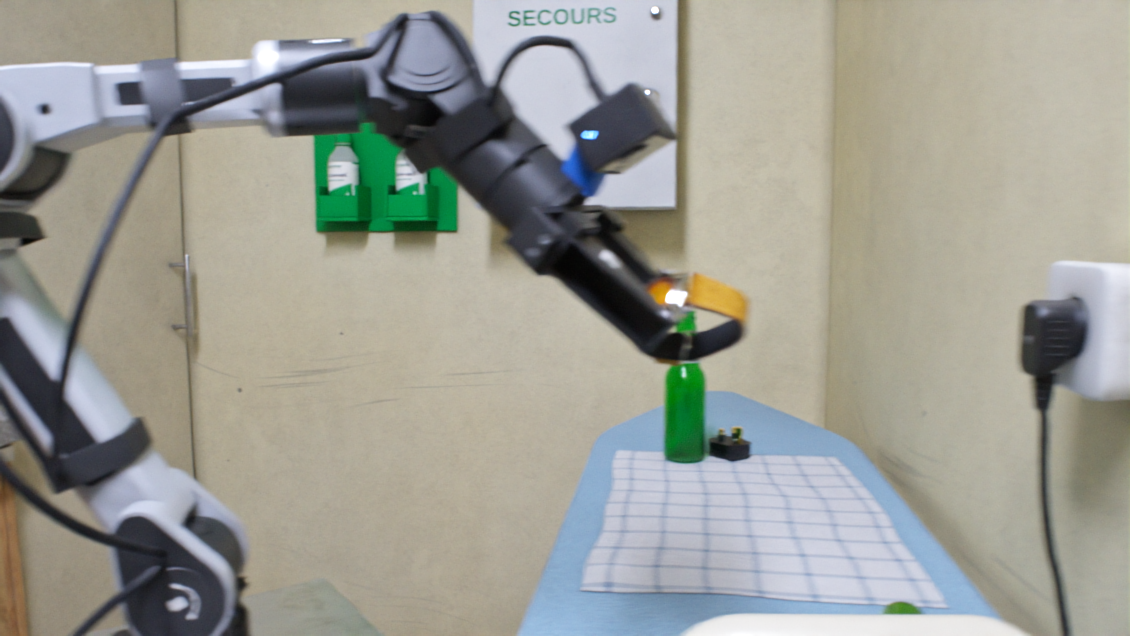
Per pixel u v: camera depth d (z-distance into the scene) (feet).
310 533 5.686
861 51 4.159
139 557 1.496
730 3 4.932
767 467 3.380
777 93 4.947
